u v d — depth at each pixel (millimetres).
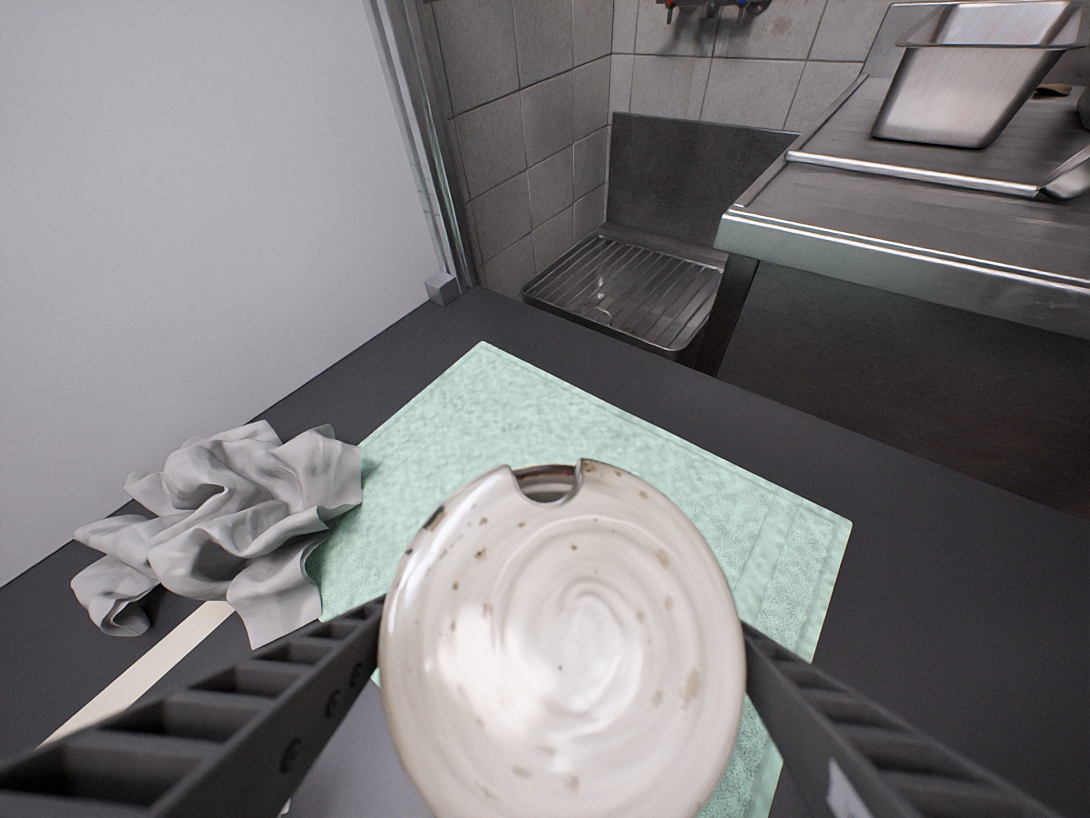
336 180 478
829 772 66
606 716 85
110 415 406
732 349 613
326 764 292
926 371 473
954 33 654
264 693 74
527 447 455
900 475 405
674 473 420
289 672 74
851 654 312
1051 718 281
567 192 1146
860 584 343
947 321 431
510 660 91
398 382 547
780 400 619
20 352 342
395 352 589
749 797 263
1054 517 369
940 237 408
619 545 105
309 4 393
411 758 83
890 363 491
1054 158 501
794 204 477
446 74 720
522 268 1134
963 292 388
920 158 532
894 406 521
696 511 392
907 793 57
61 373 366
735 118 967
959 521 372
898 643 315
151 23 323
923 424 514
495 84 807
